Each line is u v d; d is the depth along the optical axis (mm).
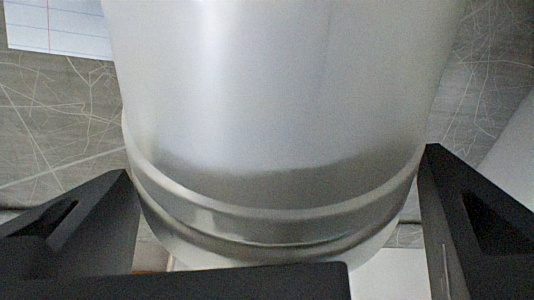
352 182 100
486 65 186
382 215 114
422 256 265
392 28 77
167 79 87
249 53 77
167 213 119
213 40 77
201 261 119
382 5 73
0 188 192
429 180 125
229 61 78
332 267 80
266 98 82
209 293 79
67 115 174
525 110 202
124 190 134
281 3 70
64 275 98
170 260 1630
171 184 107
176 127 94
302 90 81
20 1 144
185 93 86
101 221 118
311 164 93
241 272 81
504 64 187
